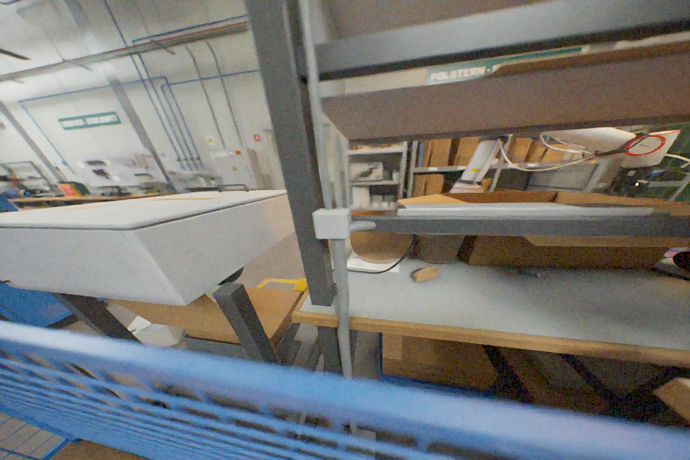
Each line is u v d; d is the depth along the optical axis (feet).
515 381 2.255
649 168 2.151
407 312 1.063
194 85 8.454
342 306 0.987
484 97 0.745
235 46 7.498
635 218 0.660
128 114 9.640
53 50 8.730
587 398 2.002
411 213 0.851
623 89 0.722
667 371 1.080
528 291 1.200
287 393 0.280
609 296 1.125
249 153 9.065
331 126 8.304
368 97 0.698
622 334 0.872
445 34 0.514
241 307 1.193
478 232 0.777
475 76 6.738
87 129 10.485
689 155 5.397
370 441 0.349
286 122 0.664
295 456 0.502
